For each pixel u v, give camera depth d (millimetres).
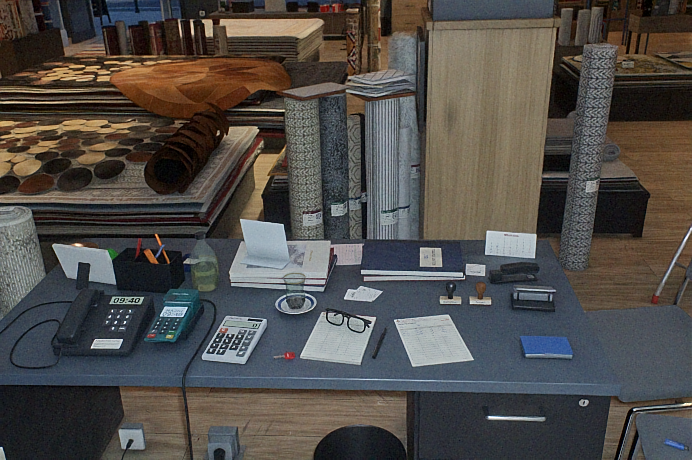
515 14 2690
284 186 4005
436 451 1654
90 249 1931
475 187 2976
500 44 2724
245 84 5536
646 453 1742
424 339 1686
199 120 3867
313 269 1928
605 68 3176
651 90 6161
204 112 4001
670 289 3407
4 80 5916
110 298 1789
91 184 3580
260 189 4879
